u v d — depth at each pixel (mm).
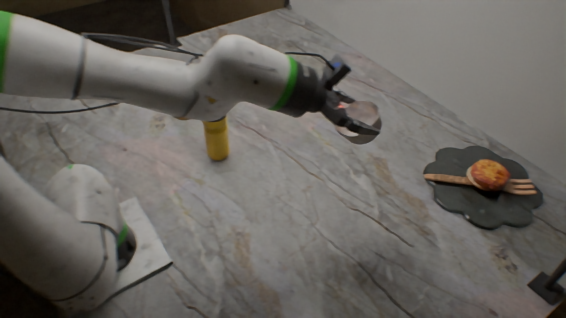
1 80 623
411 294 980
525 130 1276
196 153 1301
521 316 948
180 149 1312
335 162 1286
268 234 1092
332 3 1771
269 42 1797
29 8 3576
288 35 1844
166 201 1163
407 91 1561
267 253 1051
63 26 3528
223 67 679
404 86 1584
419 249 1069
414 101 1518
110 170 1242
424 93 1549
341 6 1733
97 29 3504
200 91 748
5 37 608
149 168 1251
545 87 1175
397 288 990
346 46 1787
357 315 941
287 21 1937
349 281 1001
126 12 3735
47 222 644
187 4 3418
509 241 1092
